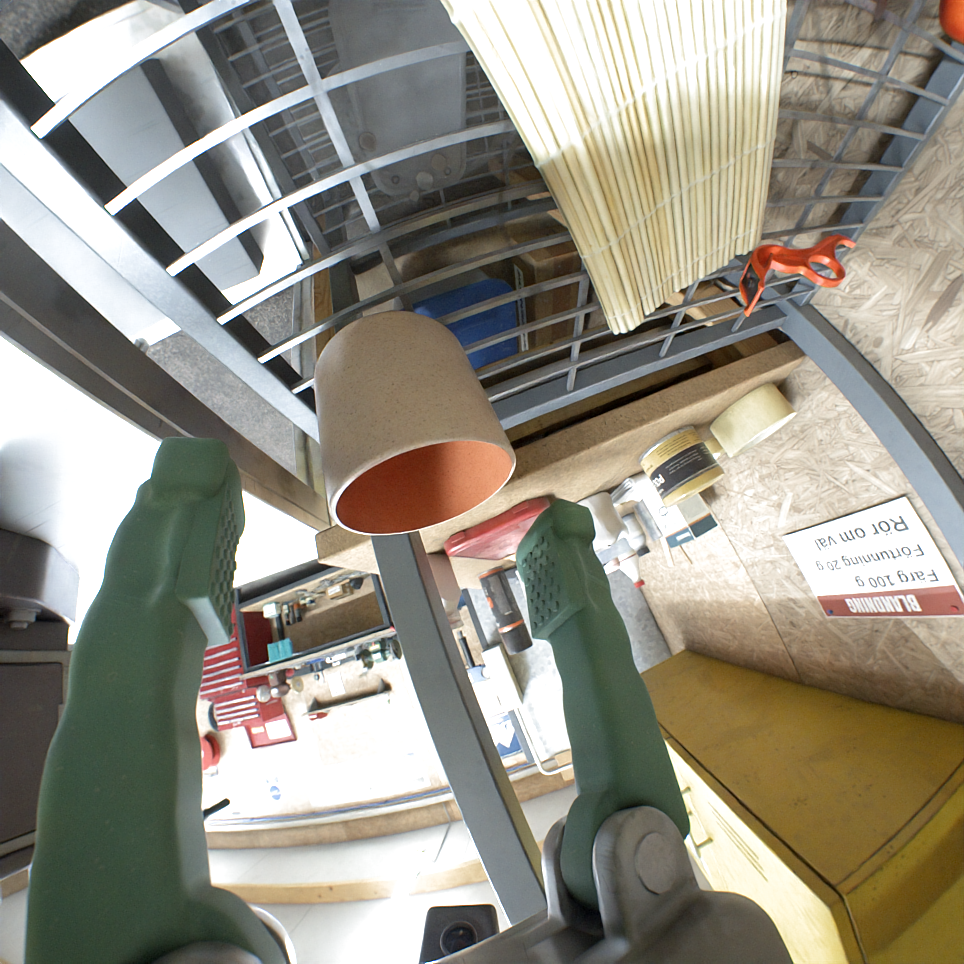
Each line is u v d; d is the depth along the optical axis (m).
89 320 0.090
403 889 1.195
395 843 1.897
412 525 0.155
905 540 0.220
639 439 0.293
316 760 2.357
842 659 0.330
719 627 0.674
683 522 0.516
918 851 0.106
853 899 0.107
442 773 2.245
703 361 0.370
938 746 0.161
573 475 0.311
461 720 0.160
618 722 0.055
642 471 0.422
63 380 0.076
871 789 0.179
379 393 0.098
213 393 0.897
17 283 0.056
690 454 0.303
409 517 0.157
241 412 1.023
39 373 0.068
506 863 0.123
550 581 0.087
